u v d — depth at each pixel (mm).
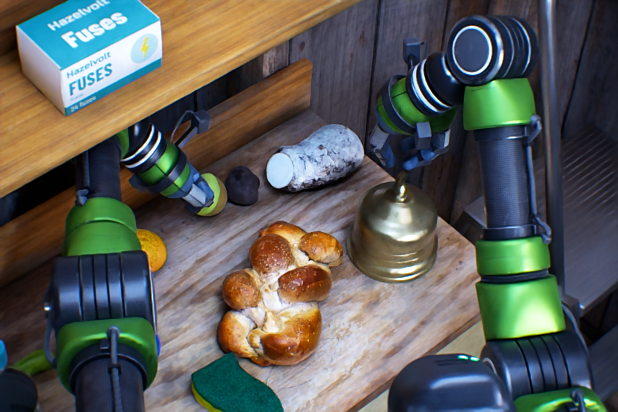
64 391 1576
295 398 1586
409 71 1385
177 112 1905
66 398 1569
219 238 1755
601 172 2040
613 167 2049
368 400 1603
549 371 1258
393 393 753
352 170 1808
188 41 1479
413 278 1716
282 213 1790
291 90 1873
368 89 2237
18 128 1372
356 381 1608
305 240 1681
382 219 1675
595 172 2039
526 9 2272
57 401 1565
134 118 1403
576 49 2353
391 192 1678
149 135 1546
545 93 1665
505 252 1302
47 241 1688
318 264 1674
